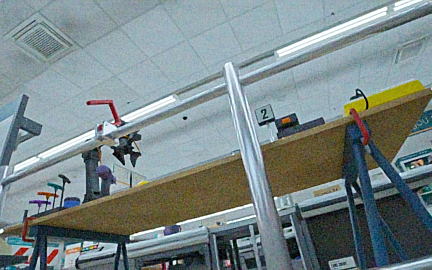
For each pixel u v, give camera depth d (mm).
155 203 887
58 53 2978
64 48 2935
